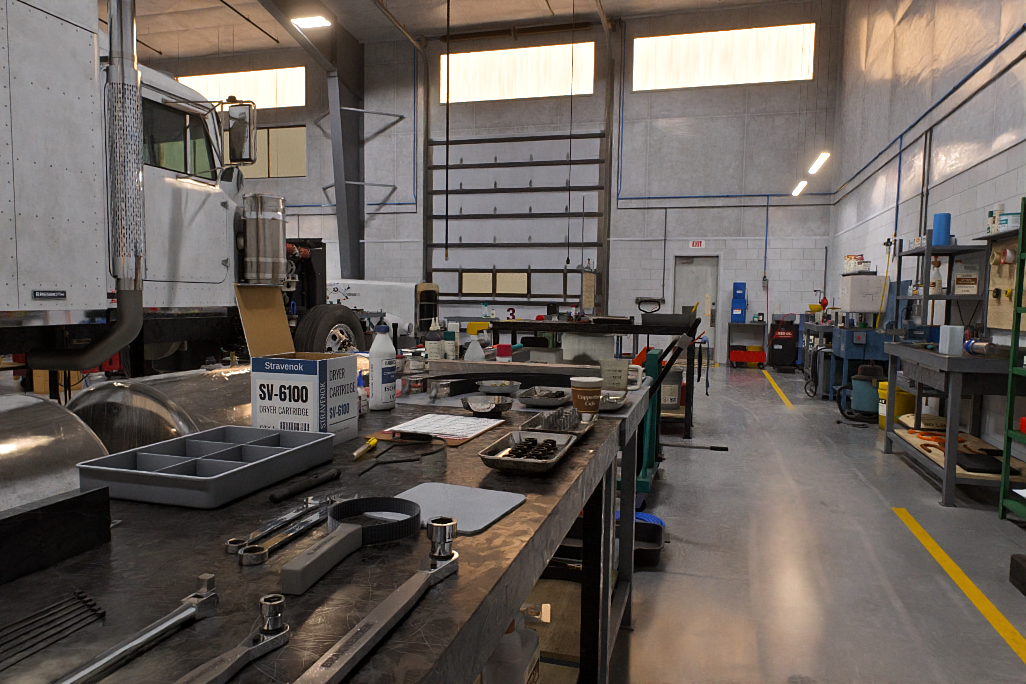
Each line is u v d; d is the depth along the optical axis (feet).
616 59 45.123
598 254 46.189
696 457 17.755
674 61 44.117
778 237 43.172
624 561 8.438
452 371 8.718
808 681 7.364
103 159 14.476
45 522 2.619
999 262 16.915
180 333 18.829
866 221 33.094
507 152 47.394
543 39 46.329
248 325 4.764
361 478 3.966
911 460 17.805
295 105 51.709
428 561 2.602
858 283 28.044
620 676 7.403
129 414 6.719
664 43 44.204
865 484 15.382
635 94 44.953
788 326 41.735
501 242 47.977
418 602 2.375
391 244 50.423
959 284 18.392
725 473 16.161
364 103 50.207
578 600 7.744
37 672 1.903
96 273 13.271
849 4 39.789
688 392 20.033
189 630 2.153
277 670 1.933
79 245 12.894
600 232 46.055
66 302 12.678
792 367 39.688
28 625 2.169
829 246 42.432
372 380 6.256
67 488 5.220
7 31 11.446
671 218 44.894
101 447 5.656
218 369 8.035
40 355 13.919
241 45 51.396
